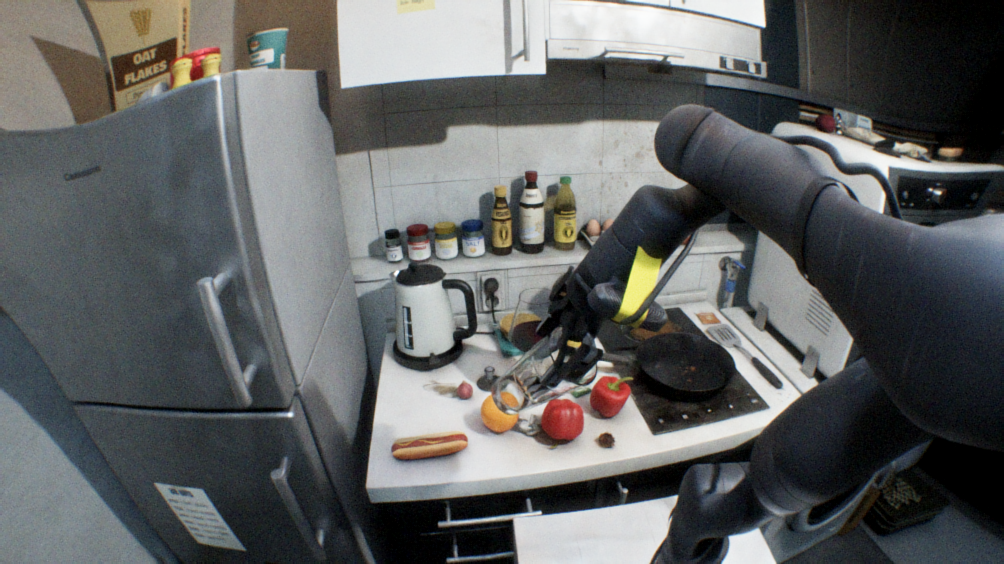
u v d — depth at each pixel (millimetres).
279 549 773
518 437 893
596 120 1229
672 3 823
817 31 1144
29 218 431
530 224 1242
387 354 1178
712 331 1191
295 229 727
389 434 907
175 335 549
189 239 497
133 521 835
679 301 1364
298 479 685
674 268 446
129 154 431
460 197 1278
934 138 1403
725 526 424
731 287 1311
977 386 101
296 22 1010
